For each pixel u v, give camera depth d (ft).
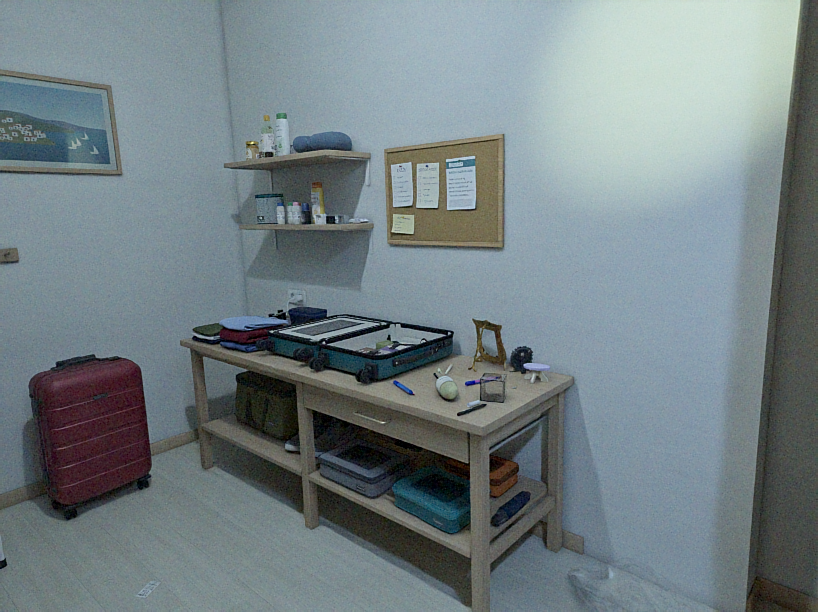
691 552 6.244
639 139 5.931
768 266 5.335
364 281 9.128
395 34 7.909
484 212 7.318
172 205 10.293
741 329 5.567
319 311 9.410
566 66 6.336
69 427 8.085
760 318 5.444
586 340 6.678
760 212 5.312
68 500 8.199
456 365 7.445
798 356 5.760
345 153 8.192
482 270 7.528
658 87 5.734
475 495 5.708
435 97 7.611
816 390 5.706
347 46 8.569
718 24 5.313
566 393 6.966
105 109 9.278
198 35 10.367
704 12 5.374
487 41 6.955
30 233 8.689
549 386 6.485
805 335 5.693
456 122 7.444
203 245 10.820
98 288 9.486
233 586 6.743
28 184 8.611
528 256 7.026
